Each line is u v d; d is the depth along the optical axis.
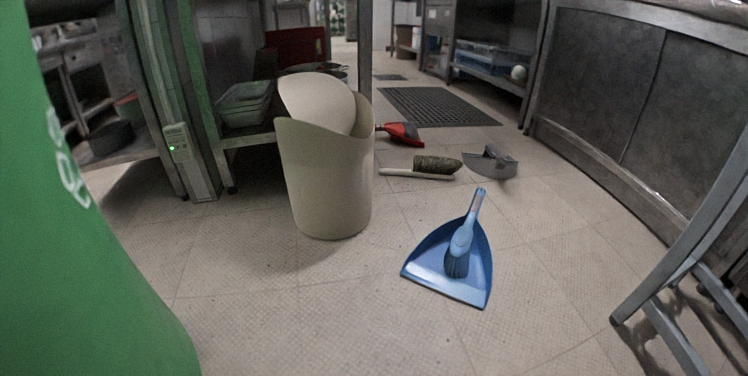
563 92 1.046
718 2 0.266
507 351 0.478
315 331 0.531
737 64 0.290
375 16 3.886
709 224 0.255
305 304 0.583
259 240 0.743
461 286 0.604
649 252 0.653
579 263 0.650
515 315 0.544
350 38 5.635
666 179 0.629
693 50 0.417
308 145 0.561
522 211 0.844
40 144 0.156
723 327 0.363
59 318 0.145
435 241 0.726
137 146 0.798
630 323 0.474
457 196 0.911
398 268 0.669
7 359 0.079
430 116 1.517
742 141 0.180
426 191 0.934
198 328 0.513
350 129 0.717
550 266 0.651
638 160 0.741
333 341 0.514
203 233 0.759
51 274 0.148
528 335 0.501
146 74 0.582
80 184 0.244
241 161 1.118
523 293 0.590
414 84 2.214
